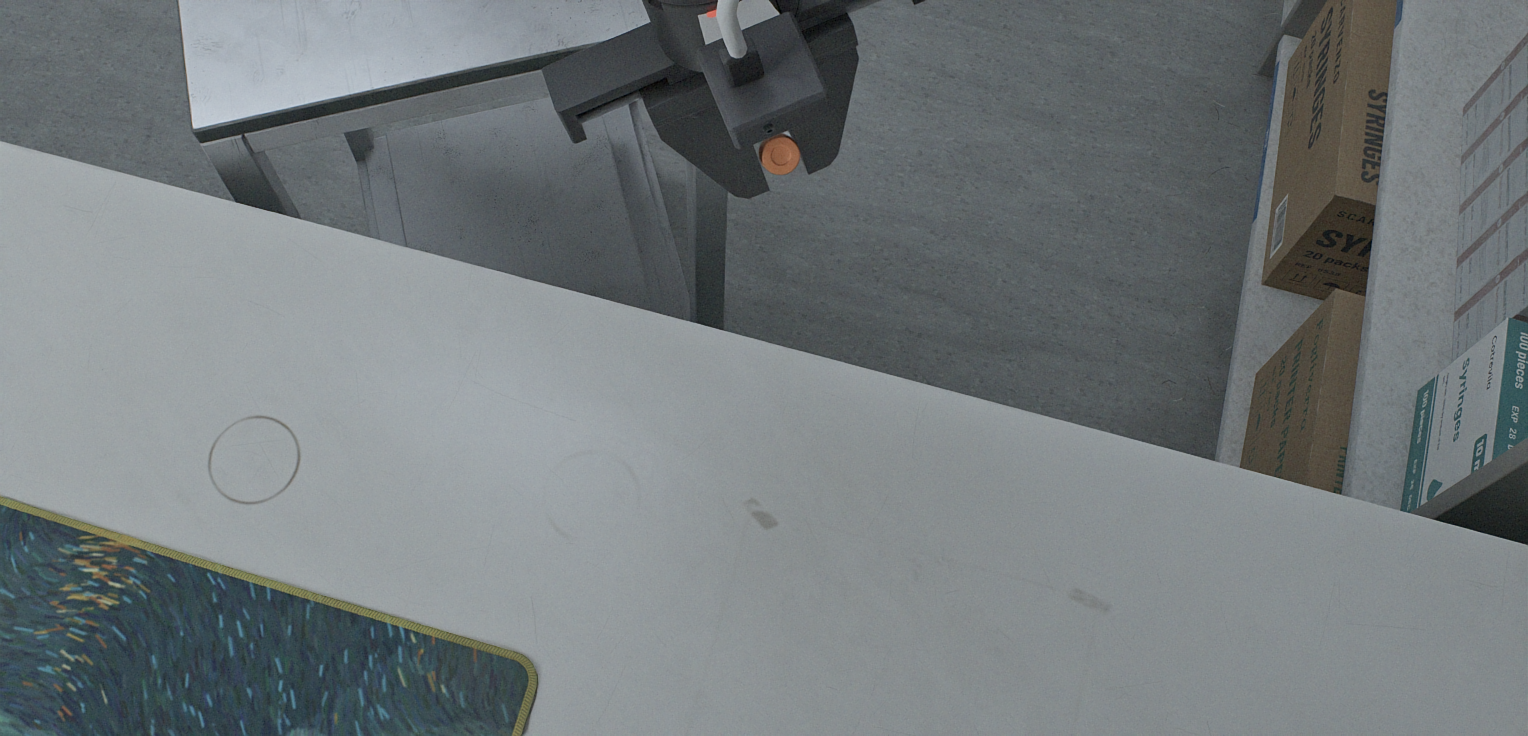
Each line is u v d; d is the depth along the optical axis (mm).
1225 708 729
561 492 759
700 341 792
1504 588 757
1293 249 1639
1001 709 726
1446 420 1147
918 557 753
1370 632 746
